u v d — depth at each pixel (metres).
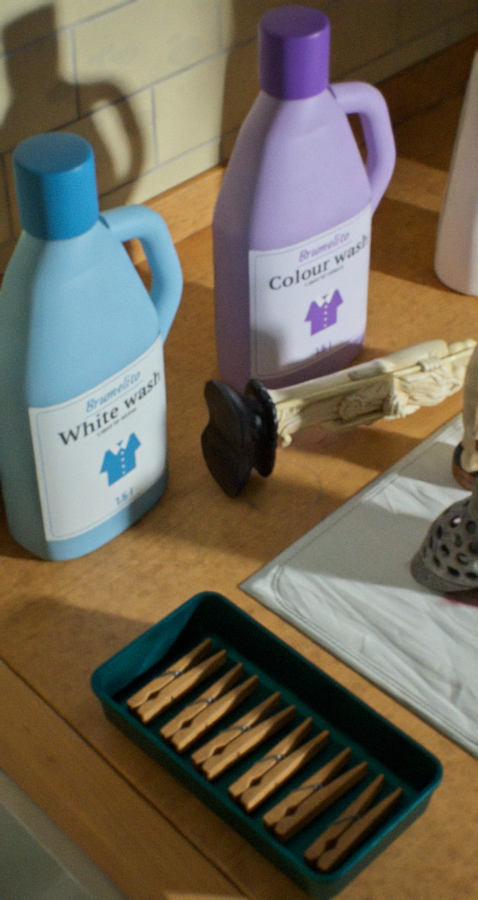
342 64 1.384
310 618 1.002
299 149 1.052
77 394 0.958
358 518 1.071
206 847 0.874
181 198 1.304
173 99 1.253
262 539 1.058
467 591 1.018
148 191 1.283
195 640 0.983
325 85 1.041
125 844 0.876
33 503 1.007
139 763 0.918
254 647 0.963
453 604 1.010
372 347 1.216
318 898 0.839
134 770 0.914
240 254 1.084
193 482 1.102
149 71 1.219
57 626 1.000
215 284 1.132
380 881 0.856
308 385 1.097
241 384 1.161
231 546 1.053
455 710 0.944
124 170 1.251
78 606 1.013
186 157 1.296
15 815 0.941
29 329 0.930
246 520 1.072
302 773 0.910
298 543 1.053
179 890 0.853
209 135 1.304
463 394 1.030
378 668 0.969
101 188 1.242
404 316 1.246
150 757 0.914
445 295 1.267
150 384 1.011
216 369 1.198
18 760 0.930
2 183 1.165
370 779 0.906
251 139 1.052
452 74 1.497
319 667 0.972
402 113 1.470
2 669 0.974
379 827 0.881
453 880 0.856
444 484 1.096
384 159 1.140
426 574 1.017
